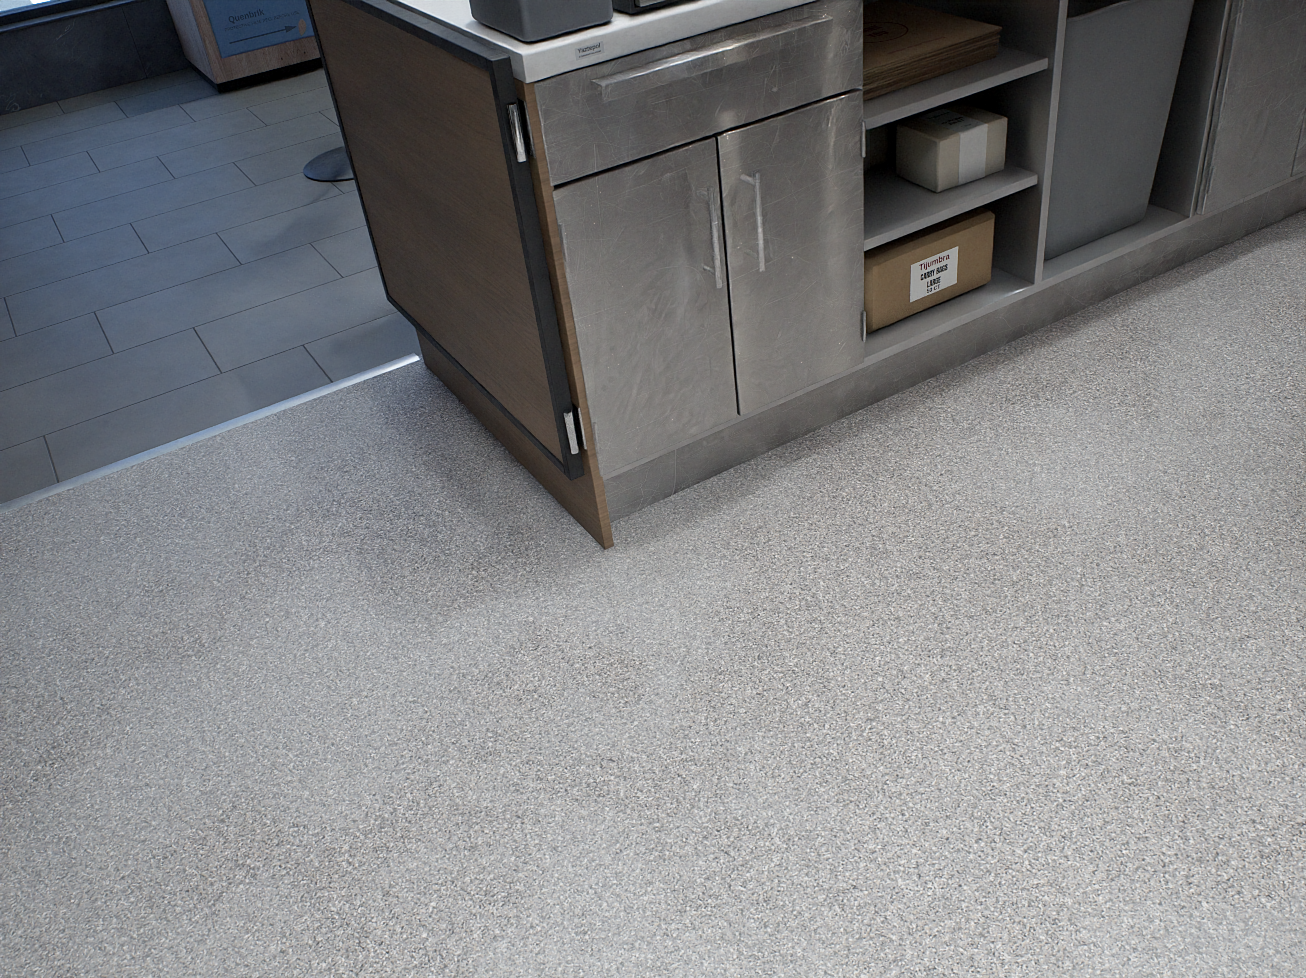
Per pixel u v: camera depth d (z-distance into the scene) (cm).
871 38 213.3
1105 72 223.0
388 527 219.1
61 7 489.0
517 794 164.0
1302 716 159.4
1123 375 232.4
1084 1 247.6
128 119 460.4
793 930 142.1
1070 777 155.6
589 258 176.0
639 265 181.3
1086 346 242.8
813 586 192.2
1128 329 246.4
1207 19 230.9
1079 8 248.0
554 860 154.3
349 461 239.3
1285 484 199.5
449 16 175.8
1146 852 145.2
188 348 289.9
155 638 200.6
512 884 152.0
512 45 158.5
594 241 175.1
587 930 145.3
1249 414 217.0
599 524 203.0
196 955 148.8
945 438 221.9
